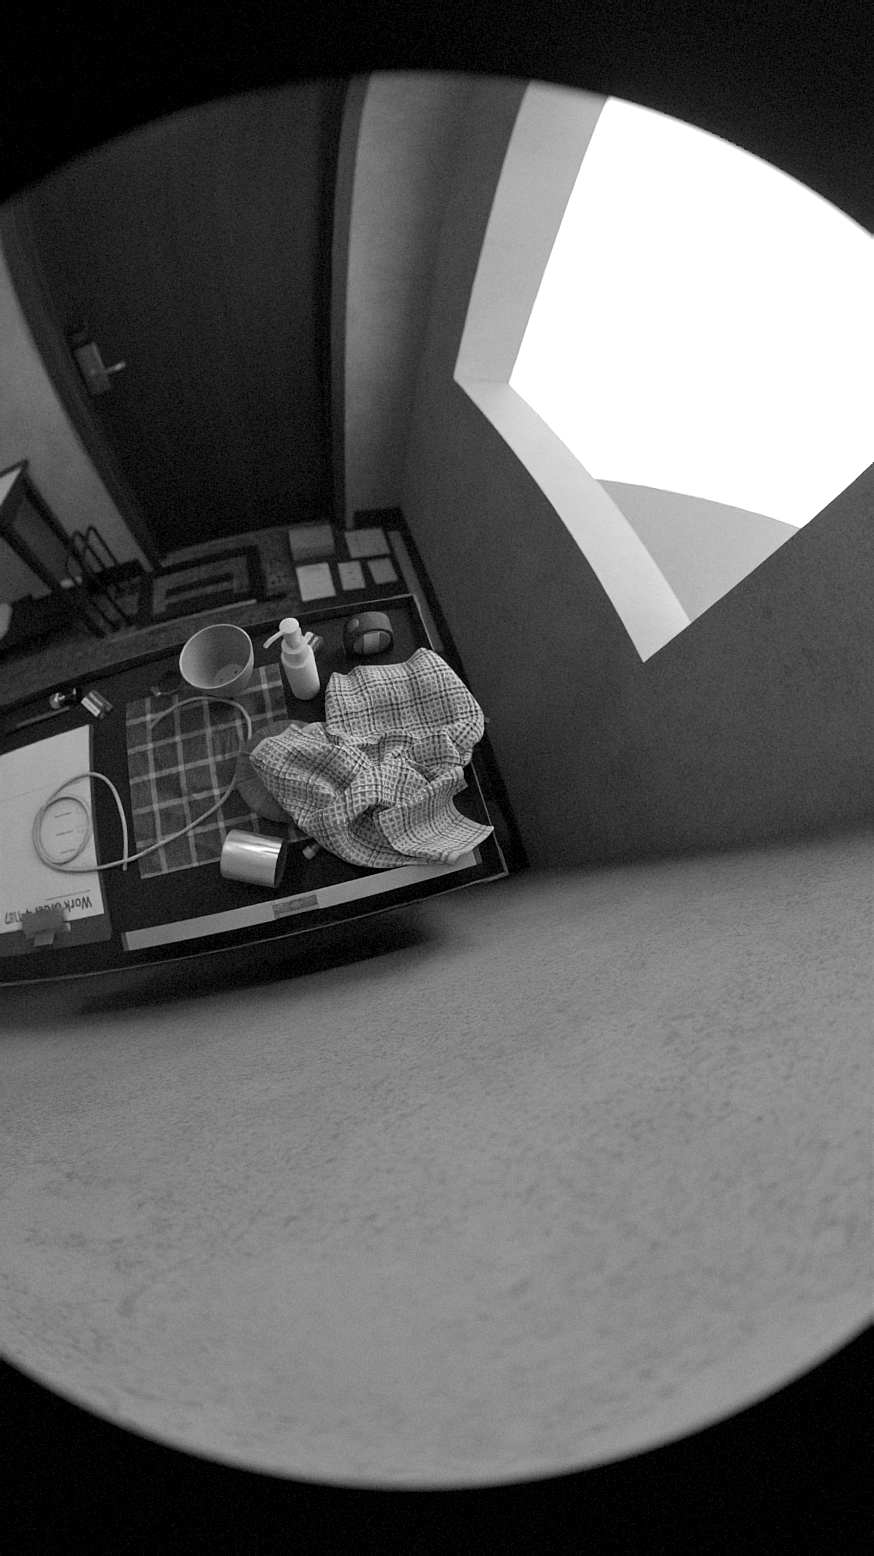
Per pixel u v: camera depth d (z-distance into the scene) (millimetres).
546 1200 87
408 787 466
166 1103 198
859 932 141
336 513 1617
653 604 673
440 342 826
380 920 1038
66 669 1373
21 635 1201
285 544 1670
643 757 687
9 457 723
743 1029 132
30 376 523
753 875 331
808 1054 93
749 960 187
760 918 233
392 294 725
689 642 516
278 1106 190
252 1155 141
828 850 281
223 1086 223
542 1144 117
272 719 512
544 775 1091
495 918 627
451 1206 96
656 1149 92
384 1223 92
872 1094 56
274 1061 260
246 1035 330
